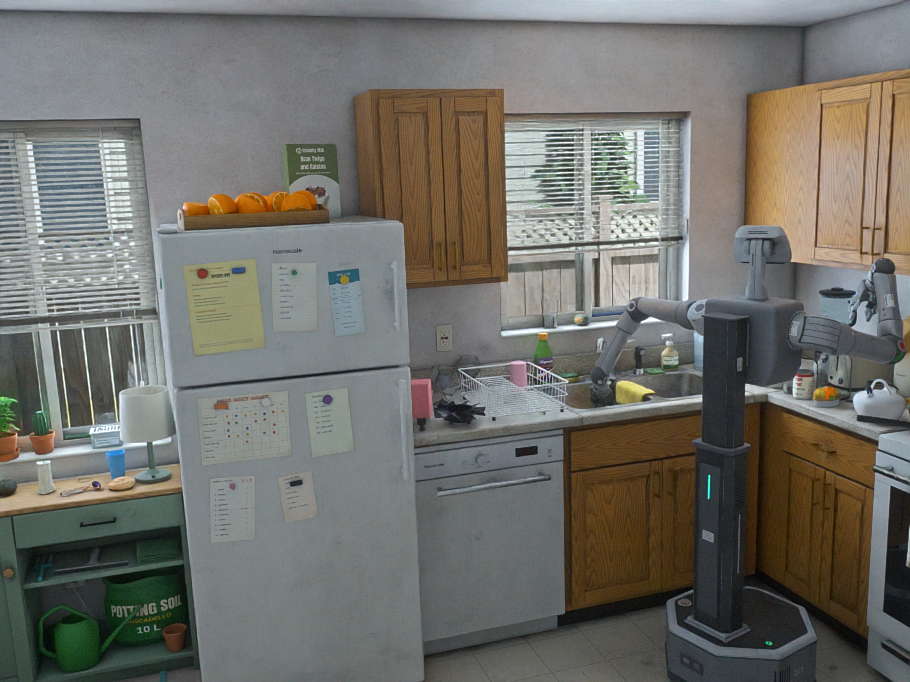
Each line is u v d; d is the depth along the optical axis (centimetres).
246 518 282.1
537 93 368.0
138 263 333.5
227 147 333.2
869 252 334.5
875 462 303.8
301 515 287.5
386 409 290.8
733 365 276.5
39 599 335.9
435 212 329.3
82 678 323.0
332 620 297.5
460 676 322.1
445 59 353.5
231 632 287.1
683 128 398.6
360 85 344.7
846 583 323.5
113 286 332.5
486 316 377.8
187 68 324.2
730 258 411.2
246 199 278.7
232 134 333.0
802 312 279.4
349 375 285.0
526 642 343.9
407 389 291.9
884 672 304.1
